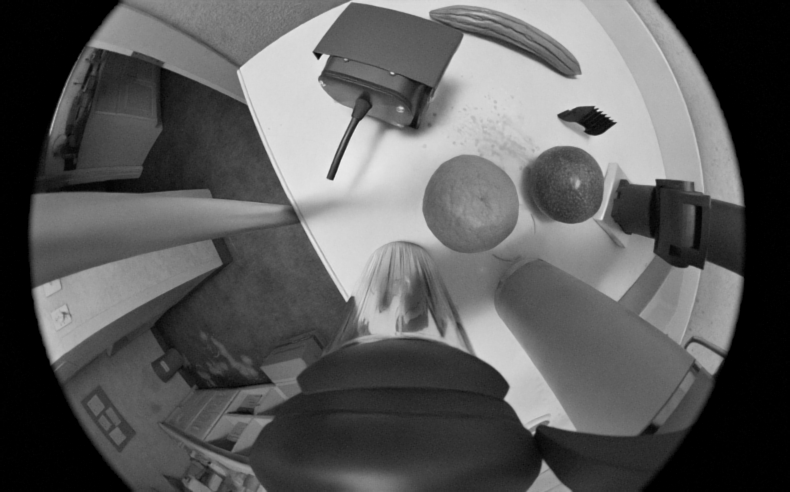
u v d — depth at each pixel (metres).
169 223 0.055
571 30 0.130
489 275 0.212
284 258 1.191
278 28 0.319
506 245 0.205
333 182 0.203
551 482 0.327
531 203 0.194
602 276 0.203
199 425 0.875
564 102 0.165
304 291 1.226
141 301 0.504
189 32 0.162
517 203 0.125
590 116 0.131
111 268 0.385
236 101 1.004
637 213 0.128
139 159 1.044
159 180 1.145
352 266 0.219
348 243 0.214
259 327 1.319
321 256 0.219
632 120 0.149
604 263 0.200
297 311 1.261
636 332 0.055
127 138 0.738
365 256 0.216
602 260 0.199
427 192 0.142
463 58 0.167
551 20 0.132
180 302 1.373
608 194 0.167
